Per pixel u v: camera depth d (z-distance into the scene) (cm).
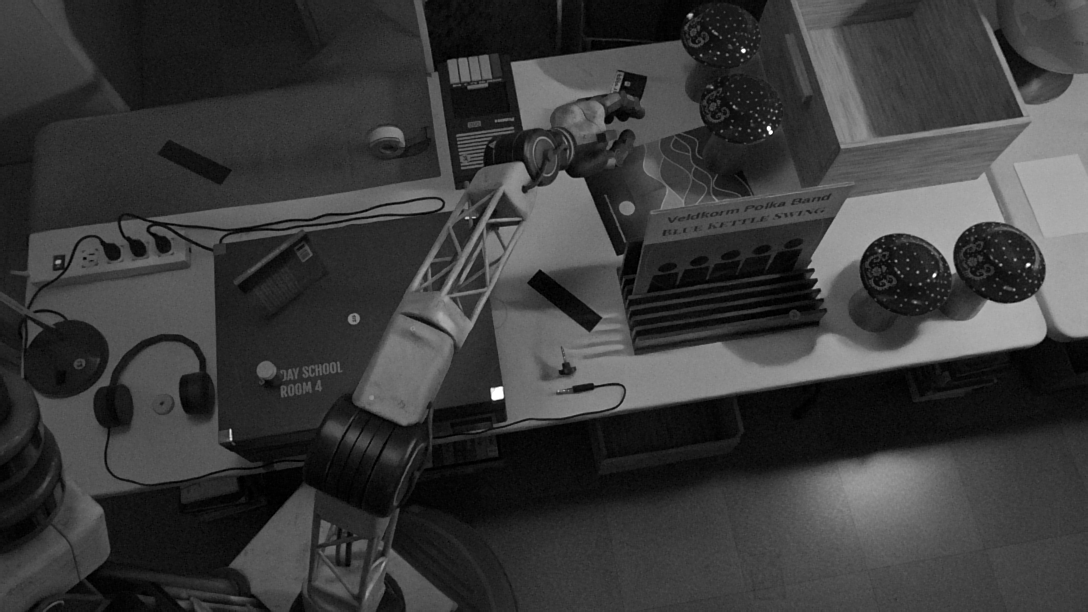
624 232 161.2
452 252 141.6
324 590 118.1
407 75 173.9
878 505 215.9
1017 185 165.7
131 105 247.9
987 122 147.4
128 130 168.1
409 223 143.5
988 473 219.1
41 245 159.3
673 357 152.2
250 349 135.1
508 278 157.6
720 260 144.5
